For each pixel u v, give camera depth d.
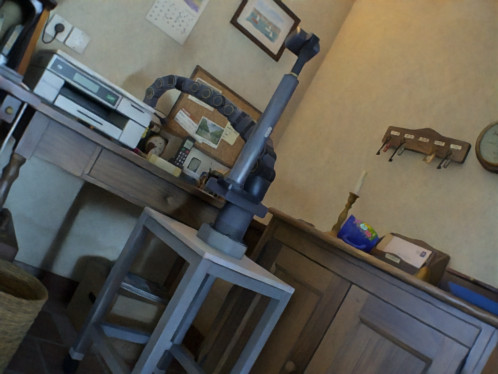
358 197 1.794
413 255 1.544
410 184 1.823
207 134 2.219
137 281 1.925
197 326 2.335
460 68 1.880
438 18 2.081
